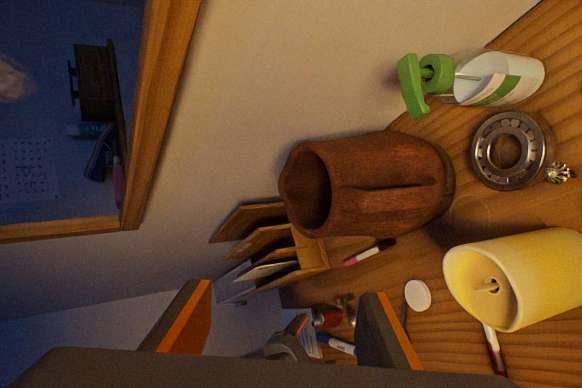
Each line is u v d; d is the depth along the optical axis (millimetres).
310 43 358
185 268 1348
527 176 374
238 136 500
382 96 487
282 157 601
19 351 1525
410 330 568
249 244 794
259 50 350
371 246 627
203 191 663
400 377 77
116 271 1128
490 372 457
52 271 952
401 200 379
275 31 332
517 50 393
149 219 740
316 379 74
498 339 444
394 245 580
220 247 1145
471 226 460
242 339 1906
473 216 456
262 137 519
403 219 438
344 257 697
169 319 111
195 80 370
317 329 714
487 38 417
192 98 397
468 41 414
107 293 1476
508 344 433
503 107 411
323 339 756
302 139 554
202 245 1063
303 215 470
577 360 372
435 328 525
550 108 371
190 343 117
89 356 75
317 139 567
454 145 470
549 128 366
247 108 440
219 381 72
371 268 633
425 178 430
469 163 454
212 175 605
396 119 564
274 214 789
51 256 825
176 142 477
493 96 362
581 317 365
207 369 74
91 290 1333
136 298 1760
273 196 784
